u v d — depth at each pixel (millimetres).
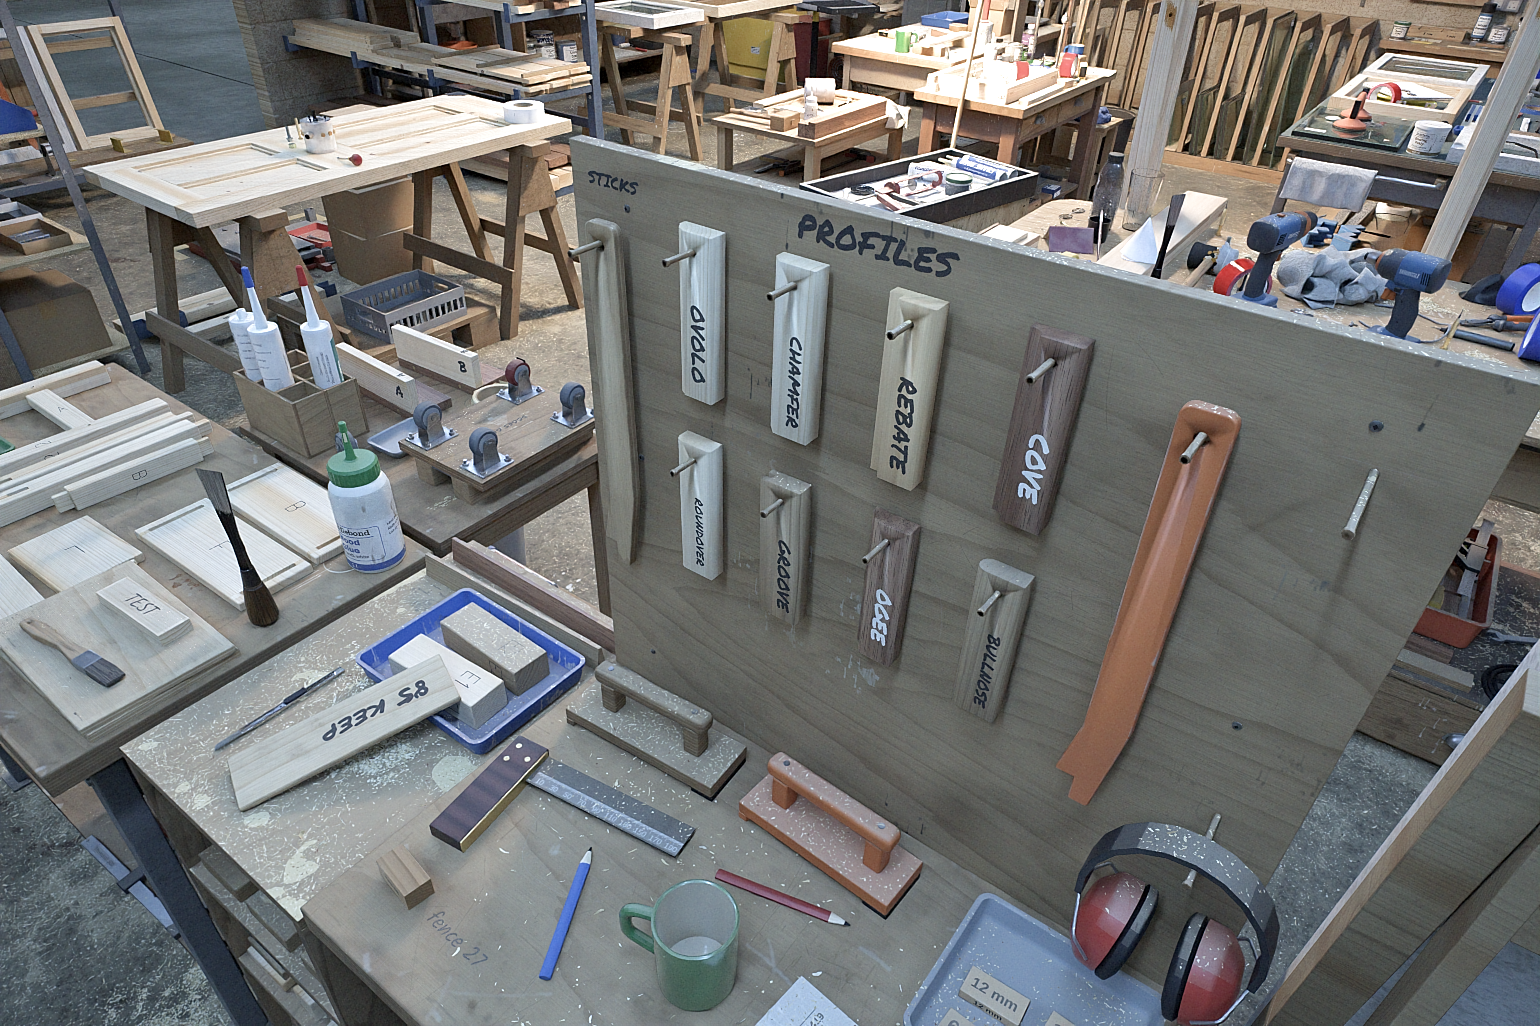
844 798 1007
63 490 1628
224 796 1157
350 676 1323
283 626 1400
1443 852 655
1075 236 2518
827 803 1006
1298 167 3606
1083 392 701
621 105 6271
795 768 1038
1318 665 691
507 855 1045
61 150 3208
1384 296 1925
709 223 838
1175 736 795
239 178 3147
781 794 1058
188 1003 1755
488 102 4004
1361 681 677
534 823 1079
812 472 904
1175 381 657
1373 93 3999
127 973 1797
